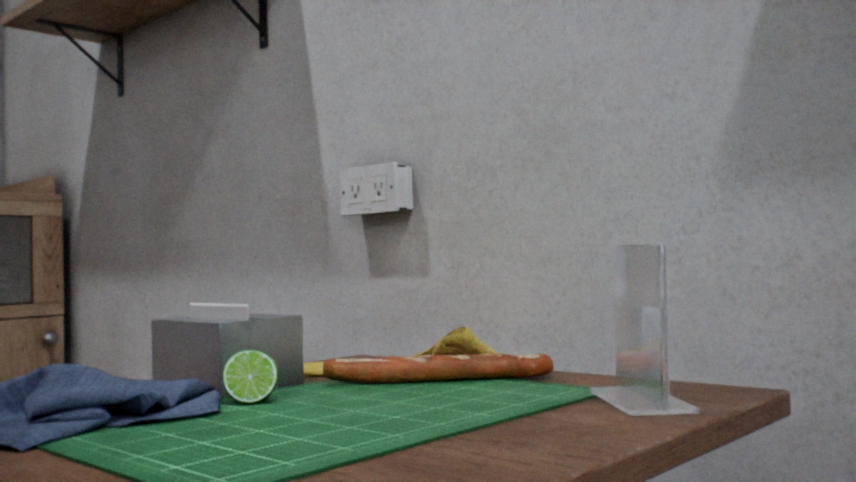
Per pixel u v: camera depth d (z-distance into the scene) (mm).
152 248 1717
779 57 838
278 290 1417
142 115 1749
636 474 543
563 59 1018
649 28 938
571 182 1009
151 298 1719
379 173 1187
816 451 811
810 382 816
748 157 859
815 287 813
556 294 1023
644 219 941
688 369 903
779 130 837
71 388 676
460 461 527
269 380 760
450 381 861
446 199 1150
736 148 868
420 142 1185
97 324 1890
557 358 1022
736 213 867
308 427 641
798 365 824
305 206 1367
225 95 1532
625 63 958
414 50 1195
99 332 1883
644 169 941
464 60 1129
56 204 1953
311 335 1354
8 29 2271
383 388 828
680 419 639
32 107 2154
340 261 1305
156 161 1707
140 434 634
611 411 680
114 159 1836
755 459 853
